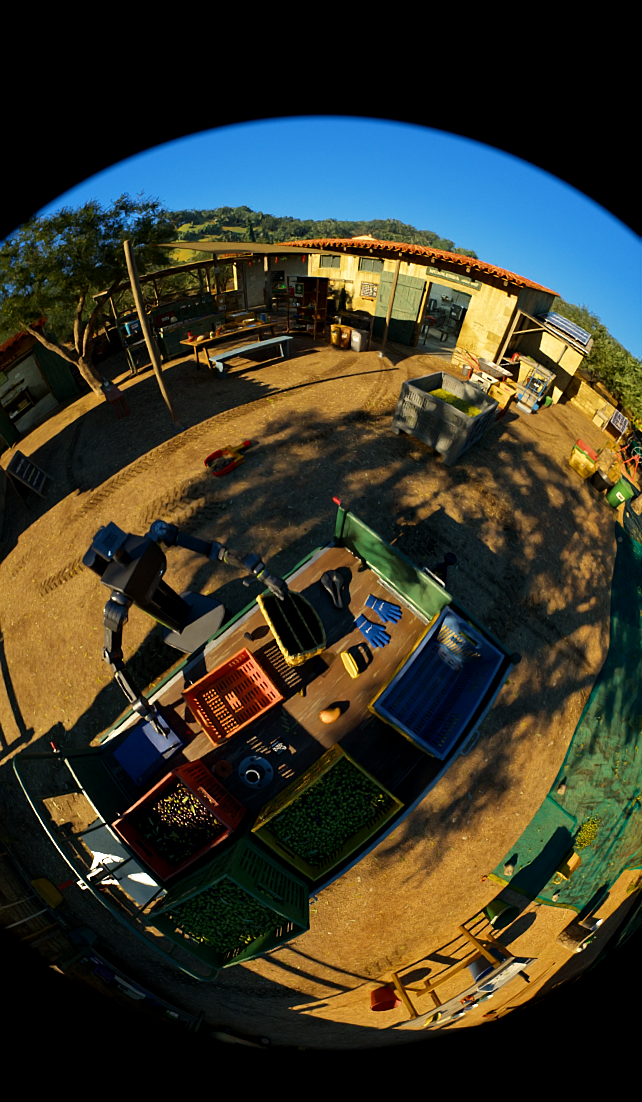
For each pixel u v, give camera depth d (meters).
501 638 2.133
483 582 2.372
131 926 0.253
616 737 1.629
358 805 0.917
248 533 2.449
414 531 2.570
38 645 1.787
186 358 4.670
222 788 1.042
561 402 5.756
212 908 0.457
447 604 1.301
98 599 2.066
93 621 1.972
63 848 0.358
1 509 2.465
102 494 2.635
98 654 1.851
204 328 4.533
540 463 3.488
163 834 0.788
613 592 2.456
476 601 2.280
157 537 1.077
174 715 1.205
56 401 4.367
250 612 1.481
